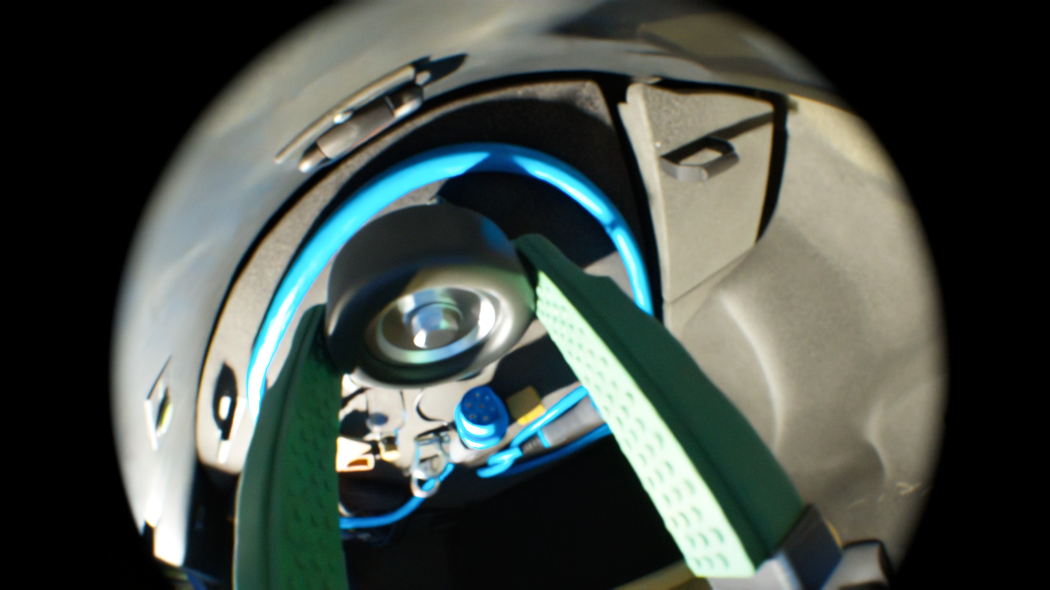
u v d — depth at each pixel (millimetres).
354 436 335
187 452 158
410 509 495
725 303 323
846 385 223
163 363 53
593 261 253
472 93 113
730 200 203
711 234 239
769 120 121
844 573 133
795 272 252
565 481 899
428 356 84
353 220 125
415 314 64
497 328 83
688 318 381
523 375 376
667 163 146
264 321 154
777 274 270
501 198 170
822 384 249
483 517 984
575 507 819
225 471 258
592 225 217
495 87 113
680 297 326
